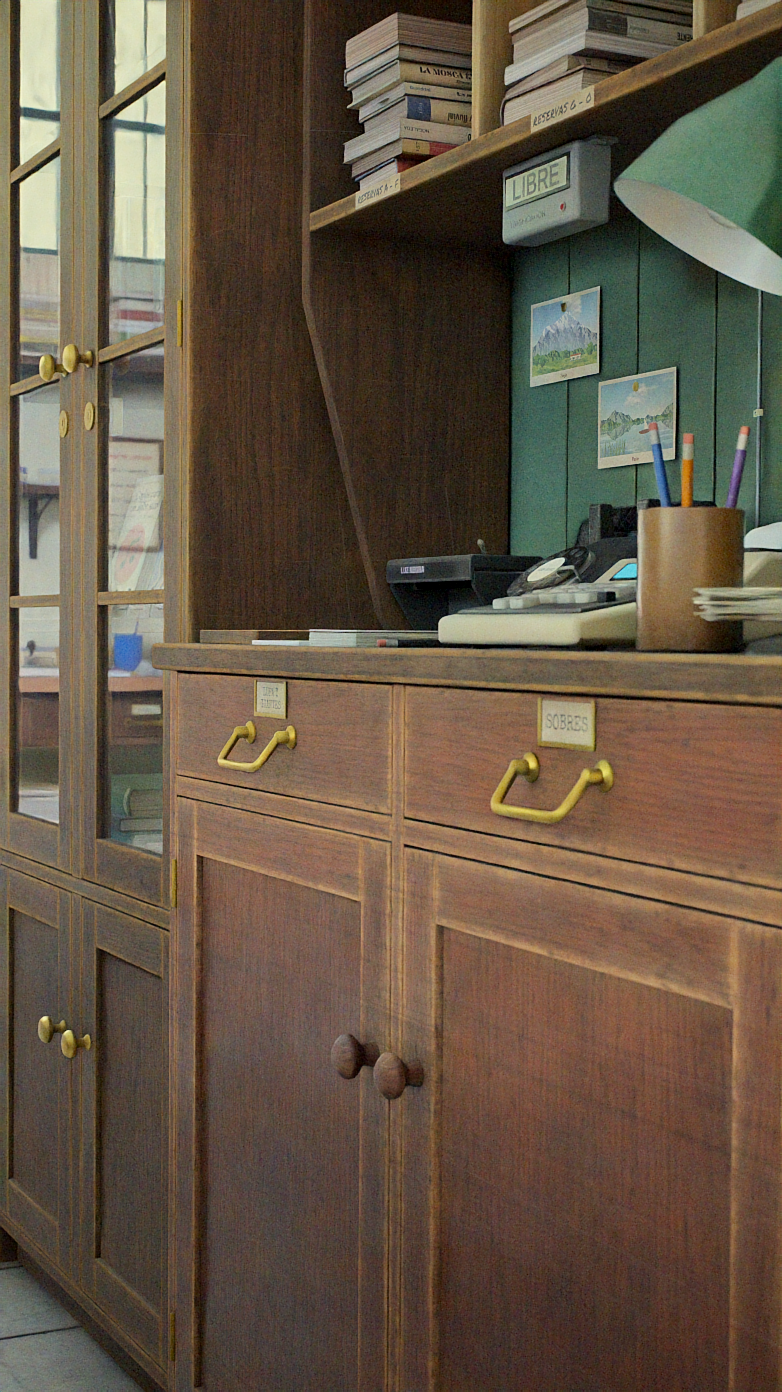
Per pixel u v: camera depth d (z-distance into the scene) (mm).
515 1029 1500
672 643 1344
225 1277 2035
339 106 2197
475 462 2288
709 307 1960
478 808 1532
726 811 1245
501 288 2296
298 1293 1869
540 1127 1468
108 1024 2497
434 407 2262
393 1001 1666
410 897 1637
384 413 2234
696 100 1638
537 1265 1474
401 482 2246
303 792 1830
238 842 1974
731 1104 1257
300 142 2256
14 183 2841
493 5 1871
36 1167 2786
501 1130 1521
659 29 1775
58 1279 2668
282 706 1870
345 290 2207
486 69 1870
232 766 1882
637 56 1754
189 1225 2104
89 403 2511
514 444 2305
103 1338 2596
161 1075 2323
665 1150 1323
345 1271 1775
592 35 1732
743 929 1231
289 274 2255
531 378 2261
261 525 2249
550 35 1792
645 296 2061
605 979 1387
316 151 2186
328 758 1780
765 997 1211
